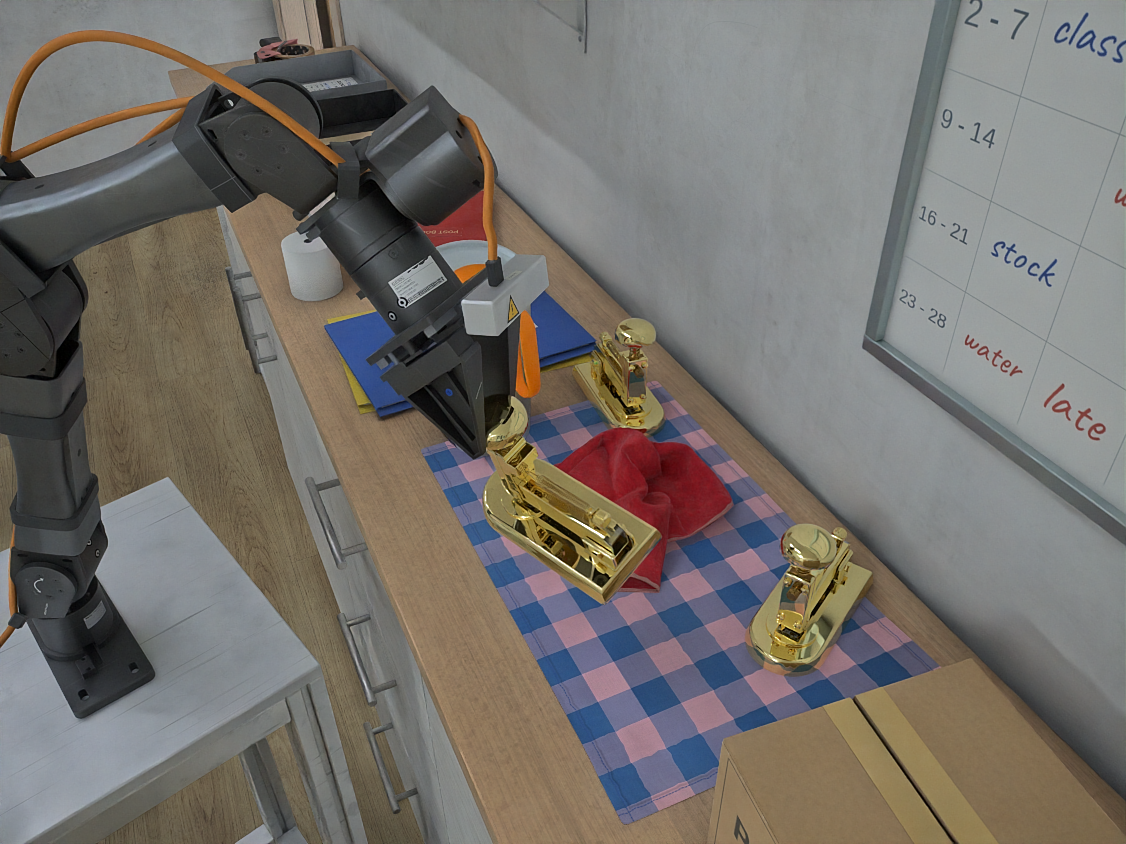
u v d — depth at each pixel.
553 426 1.149
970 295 0.768
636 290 1.350
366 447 1.123
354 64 2.205
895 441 0.916
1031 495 0.776
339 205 0.646
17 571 0.835
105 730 0.851
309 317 1.364
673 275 1.236
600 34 1.242
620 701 0.832
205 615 0.956
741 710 0.823
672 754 0.790
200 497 2.404
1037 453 0.745
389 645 1.221
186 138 0.604
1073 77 0.633
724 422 1.151
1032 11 0.648
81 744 0.840
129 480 2.461
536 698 0.837
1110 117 0.617
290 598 2.127
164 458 2.531
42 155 3.461
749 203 1.033
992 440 0.775
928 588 0.930
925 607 0.913
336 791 1.029
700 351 1.225
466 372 0.650
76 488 0.797
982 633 0.876
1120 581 0.718
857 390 0.948
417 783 1.395
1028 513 0.784
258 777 1.433
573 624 0.902
